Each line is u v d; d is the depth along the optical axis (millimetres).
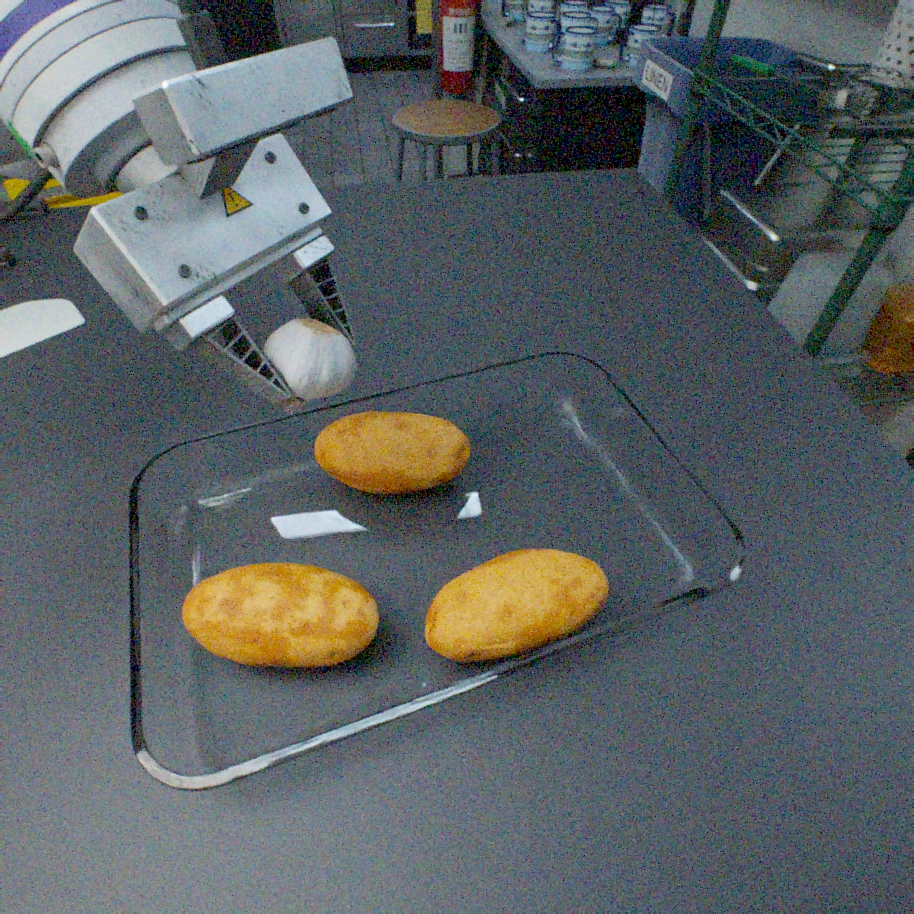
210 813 322
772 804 327
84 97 228
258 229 285
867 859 308
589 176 918
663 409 552
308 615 339
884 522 463
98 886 298
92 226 242
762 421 542
